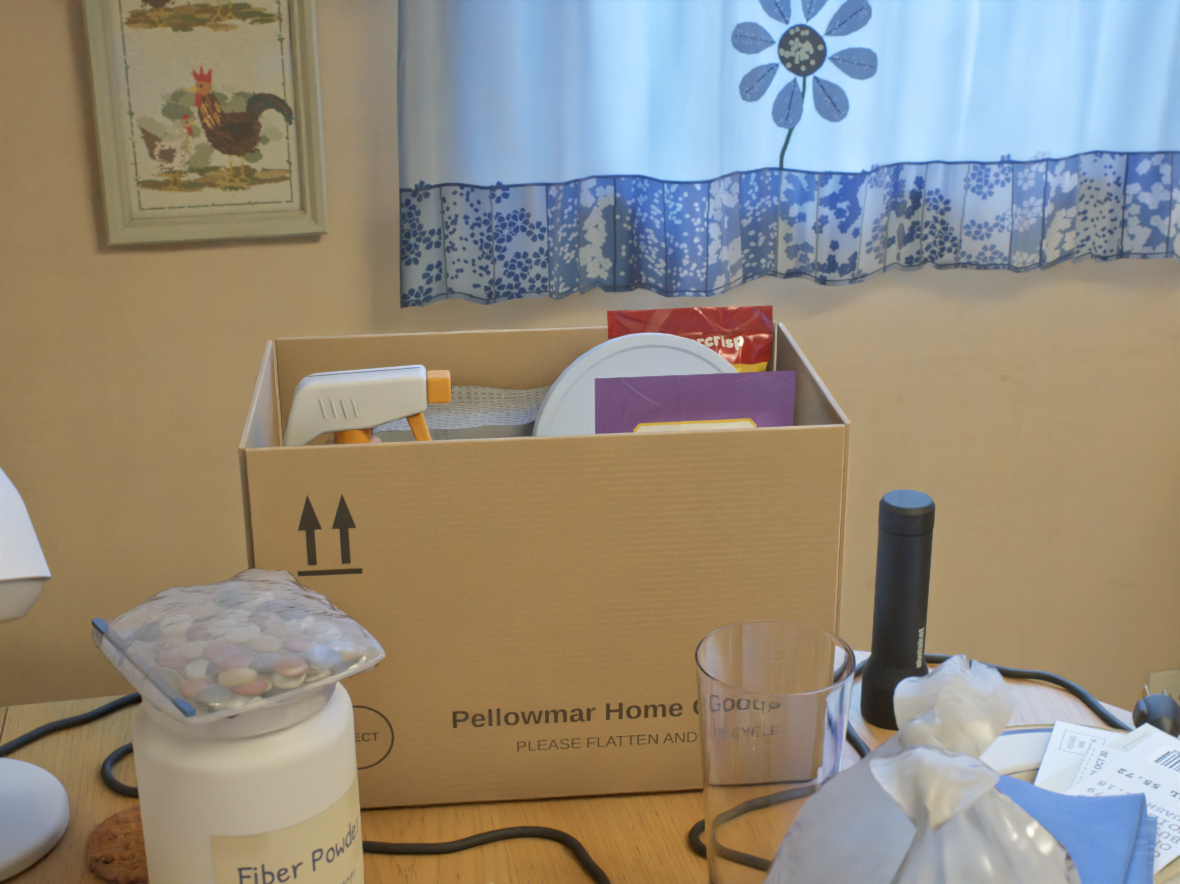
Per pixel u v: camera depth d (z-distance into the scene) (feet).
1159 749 3.412
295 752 2.757
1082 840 3.075
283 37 5.022
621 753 3.422
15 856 3.207
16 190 5.059
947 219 5.499
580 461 3.191
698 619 3.331
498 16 4.938
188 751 2.737
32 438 5.329
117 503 5.458
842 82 5.193
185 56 4.986
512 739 3.387
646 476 3.214
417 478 3.172
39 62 4.946
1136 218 5.585
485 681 3.336
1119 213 5.609
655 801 3.452
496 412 3.710
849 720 3.745
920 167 5.435
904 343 5.812
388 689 3.322
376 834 3.350
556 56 5.011
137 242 5.110
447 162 5.108
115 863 3.217
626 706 3.385
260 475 3.141
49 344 5.238
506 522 3.220
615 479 3.210
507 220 5.145
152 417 5.382
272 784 2.744
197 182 5.120
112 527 5.483
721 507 3.251
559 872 3.229
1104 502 6.195
